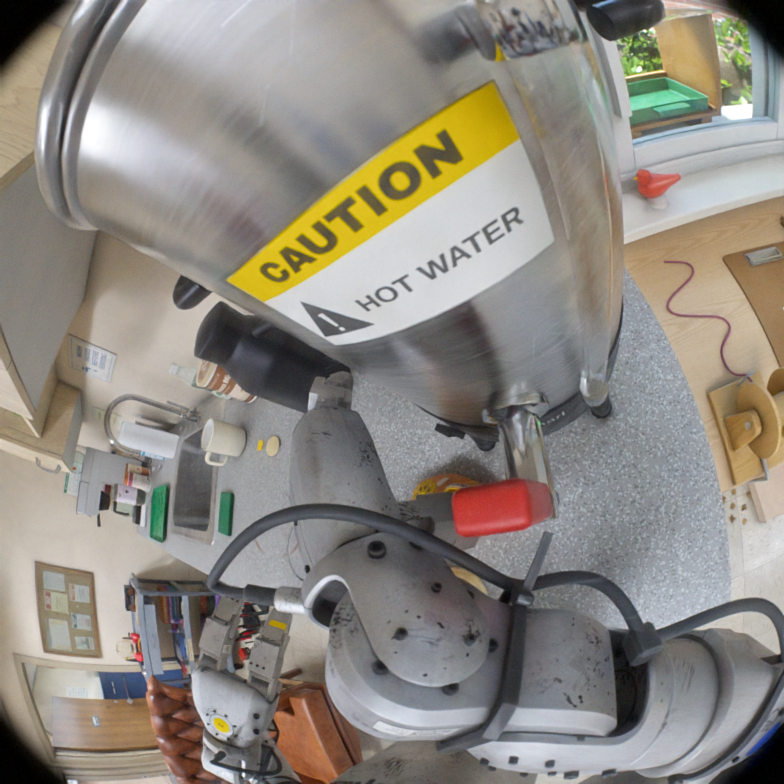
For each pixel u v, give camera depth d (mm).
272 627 206
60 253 208
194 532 743
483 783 95
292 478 145
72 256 257
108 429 649
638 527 206
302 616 1494
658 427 223
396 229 54
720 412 265
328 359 440
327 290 69
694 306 330
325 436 128
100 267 383
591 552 226
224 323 341
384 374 125
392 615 65
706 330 310
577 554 234
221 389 642
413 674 51
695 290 331
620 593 61
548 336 99
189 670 1265
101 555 1409
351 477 114
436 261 62
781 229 185
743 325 261
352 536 97
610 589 64
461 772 109
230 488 663
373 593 72
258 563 510
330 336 95
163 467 1191
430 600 70
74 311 393
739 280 267
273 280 66
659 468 211
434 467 365
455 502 75
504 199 51
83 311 467
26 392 241
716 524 153
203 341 334
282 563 469
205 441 643
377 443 431
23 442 515
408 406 420
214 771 83
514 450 134
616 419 254
